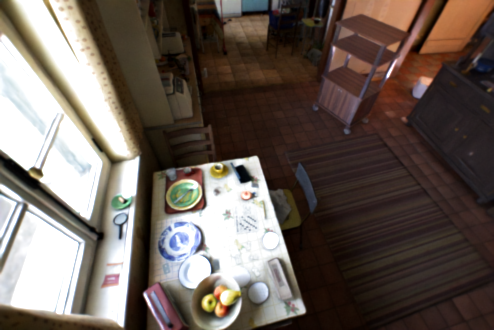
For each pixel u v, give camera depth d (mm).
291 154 2886
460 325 1841
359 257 2136
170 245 1398
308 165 2786
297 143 3015
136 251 1336
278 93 3679
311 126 3227
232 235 1458
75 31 892
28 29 909
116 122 1218
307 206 2452
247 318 1191
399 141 3101
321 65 3743
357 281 2009
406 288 1988
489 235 2319
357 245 2204
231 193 1646
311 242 2214
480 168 2452
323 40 4396
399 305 1907
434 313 1886
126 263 1149
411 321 1847
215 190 1656
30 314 465
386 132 3202
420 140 3127
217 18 3921
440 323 1845
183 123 1920
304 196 2526
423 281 2027
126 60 1455
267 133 3111
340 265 2086
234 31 5025
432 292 1975
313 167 2770
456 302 1940
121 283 1099
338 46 2654
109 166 1490
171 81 1781
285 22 3907
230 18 5453
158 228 1469
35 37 933
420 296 1953
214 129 3125
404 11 3280
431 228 2337
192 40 2951
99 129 1322
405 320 1850
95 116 1255
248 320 1186
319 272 2051
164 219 1509
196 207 1566
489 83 2371
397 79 4050
